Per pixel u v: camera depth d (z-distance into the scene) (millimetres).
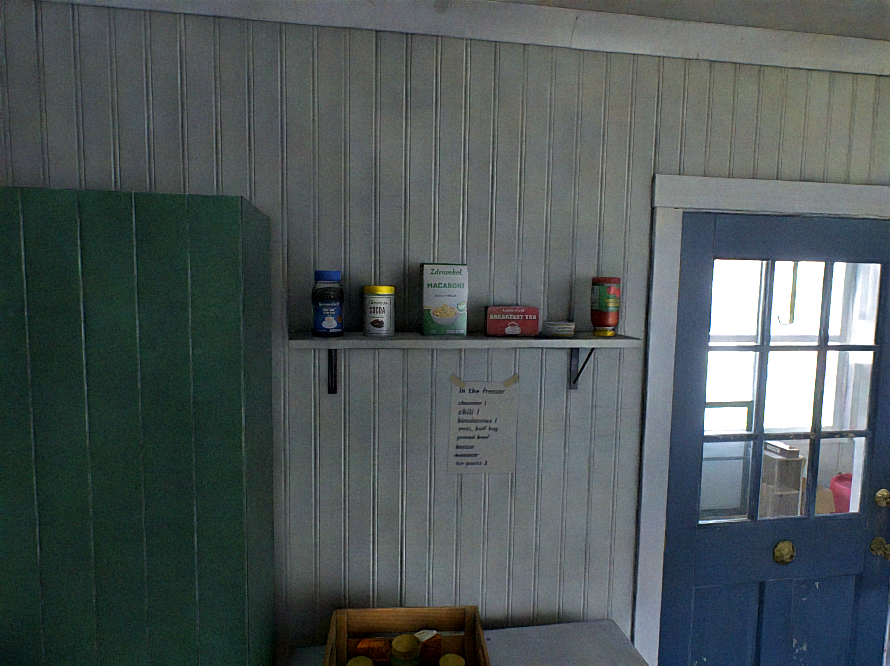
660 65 1665
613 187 1676
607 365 1727
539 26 1572
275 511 1600
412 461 1653
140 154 1455
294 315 1557
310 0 1460
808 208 1770
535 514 1734
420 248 1598
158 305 1064
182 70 1453
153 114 1451
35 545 1068
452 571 1706
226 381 1098
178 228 1057
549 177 1641
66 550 1078
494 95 1592
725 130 1718
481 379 1664
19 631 1078
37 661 1088
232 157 1492
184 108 1462
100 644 1105
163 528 1104
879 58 1756
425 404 1643
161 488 1096
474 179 1605
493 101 1593
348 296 1577
